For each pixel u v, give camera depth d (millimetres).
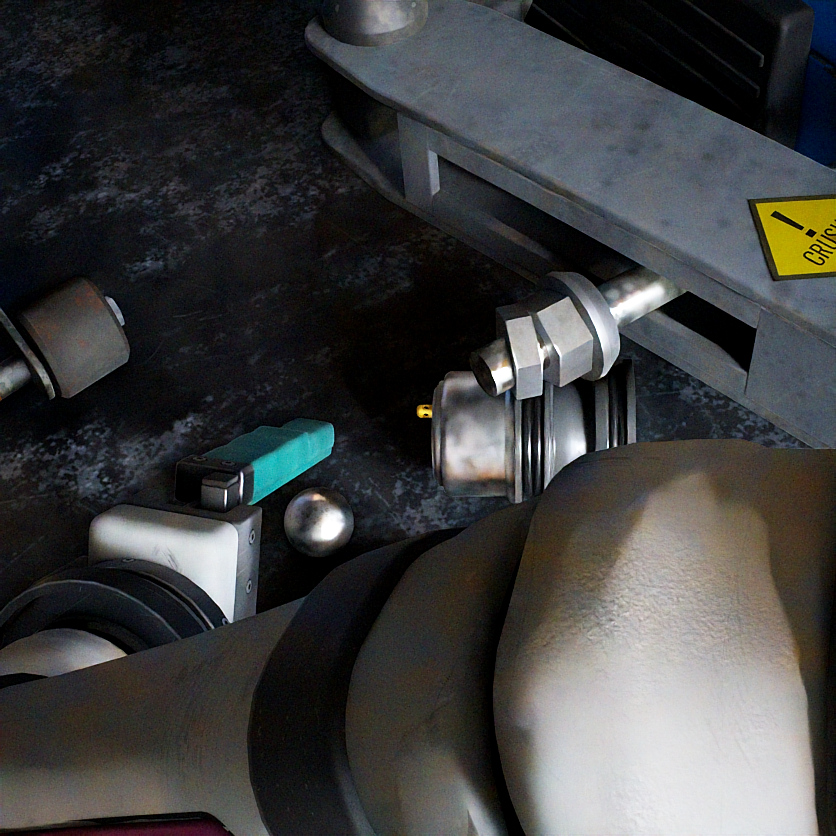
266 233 984
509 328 557
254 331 923
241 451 415
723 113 757
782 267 544
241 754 140
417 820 117
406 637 124
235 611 371
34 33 1183
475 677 116
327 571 796
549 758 103
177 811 150
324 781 126
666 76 791
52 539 823
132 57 1143
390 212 989
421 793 117
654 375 874
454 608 121
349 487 834
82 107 1102
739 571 104
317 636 136
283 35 1145
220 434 867
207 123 1073
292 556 804
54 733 179
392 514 819
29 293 964
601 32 826
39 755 179
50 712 188
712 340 610
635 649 102
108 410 887
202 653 164
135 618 324
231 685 149
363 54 655
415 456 846
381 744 121
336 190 1009
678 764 98
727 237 557
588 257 648
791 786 95
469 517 814
